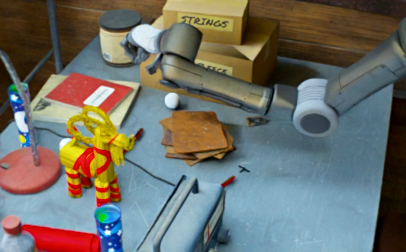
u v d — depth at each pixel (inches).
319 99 50.76
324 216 52.72
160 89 68.98
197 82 51.80
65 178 56.71
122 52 71.88
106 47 72.08
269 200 54.43
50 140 61.47
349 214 52.89
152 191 55.37
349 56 73.75
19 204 53.71
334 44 73.58
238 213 53.09
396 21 69.16
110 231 42.99
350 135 62.34
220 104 66.85
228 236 48.52
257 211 53.29
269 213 53.08
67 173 53.31
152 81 68.78
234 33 63.94
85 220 52.23
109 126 48.85
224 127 61.24
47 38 87.64
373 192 55.21
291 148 60.56
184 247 41.75
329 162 58.78
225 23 63.42
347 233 51.01
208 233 45.25
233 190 55.52
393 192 83.37
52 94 66.42
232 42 64.63
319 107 50.15
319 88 51.51
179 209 42.69
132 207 53.64
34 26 87.14
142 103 66.96
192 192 46.17
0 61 93.48
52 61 89.88
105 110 63.91
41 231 48.14
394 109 75.83
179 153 59.05
